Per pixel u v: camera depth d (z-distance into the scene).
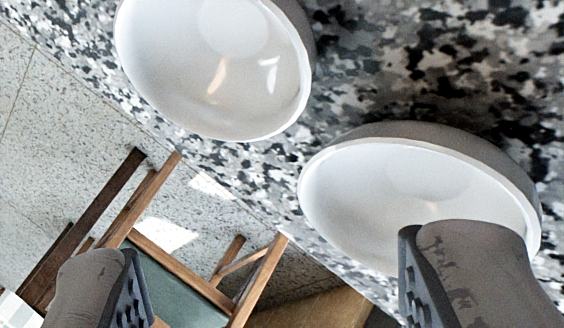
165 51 0.258
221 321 1.575
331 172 0.251
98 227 2.660
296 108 0.218
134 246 1.576
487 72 0.199
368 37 0.214
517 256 0.073
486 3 0.183
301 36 0.197
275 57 0.232
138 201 1.569
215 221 2.079
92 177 2.361
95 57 0.312
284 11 0.193
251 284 1.559
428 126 0.203
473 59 0.198
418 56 0.209
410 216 0.250
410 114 0.227
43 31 0.321
